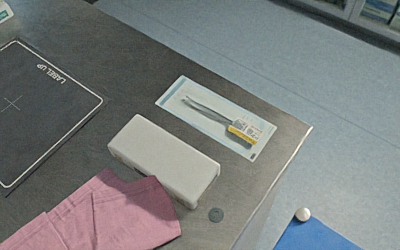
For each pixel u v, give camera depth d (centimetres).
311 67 191.6
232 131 64.6
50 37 81.5
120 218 56.8
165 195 57.2
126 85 72.7
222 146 63.9
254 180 60.1
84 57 77.6
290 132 65.0
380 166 158.0
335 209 148.0
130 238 54.0
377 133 167.4
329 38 203.2
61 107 69.7
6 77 74.6
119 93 71.6
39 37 81.6
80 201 58.9
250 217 56.6
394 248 138.6
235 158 62.5
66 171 62.3
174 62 75.7
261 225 102.3
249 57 197.4
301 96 181.1
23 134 66.5
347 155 161.6
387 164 158.4
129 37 80.5
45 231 56.1
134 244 52.9
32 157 63.7
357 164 159.0
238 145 63.8
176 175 57.2
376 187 152.7
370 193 151.3
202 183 56.3
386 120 171.2
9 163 63.2
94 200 58.7
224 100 69.6
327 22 210.6
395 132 167.4
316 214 147.1
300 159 161.4
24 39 81.4
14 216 58.1
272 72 190.7
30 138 65.9
